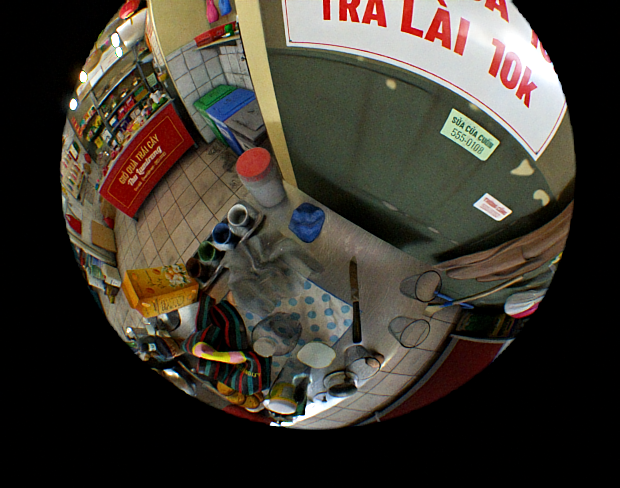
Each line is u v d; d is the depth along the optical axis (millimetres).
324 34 205
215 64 1380
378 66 205
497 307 348
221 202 1408
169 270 250
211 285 318
